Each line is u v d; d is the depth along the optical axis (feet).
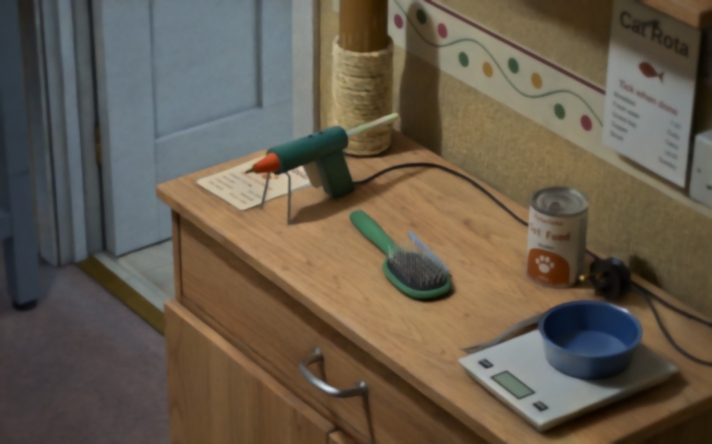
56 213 13.370
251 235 8.814
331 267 8.585
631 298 8.393
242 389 9.076
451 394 7.767
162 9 13.079
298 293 8.436
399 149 9.537
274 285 8.702
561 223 8.303
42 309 13.082
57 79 12.922
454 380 7.850
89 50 12.983
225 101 13.718
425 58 9.462
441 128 9.530
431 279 8.397
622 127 8.366
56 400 12.187
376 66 9.249
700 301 8.386
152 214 13.668
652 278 8.593
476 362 7.837
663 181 8.351
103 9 12.738
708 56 7.892
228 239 8.795
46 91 12.942
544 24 8.682
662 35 8.008
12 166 12.524
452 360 7.973
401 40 9.577
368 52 9.220
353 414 8.477
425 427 8.045
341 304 8.327
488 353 7.894
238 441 9.259
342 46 9.261
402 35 9.559
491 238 8.815
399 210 9.023
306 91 10.313
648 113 8.210
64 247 13.511
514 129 9.070
